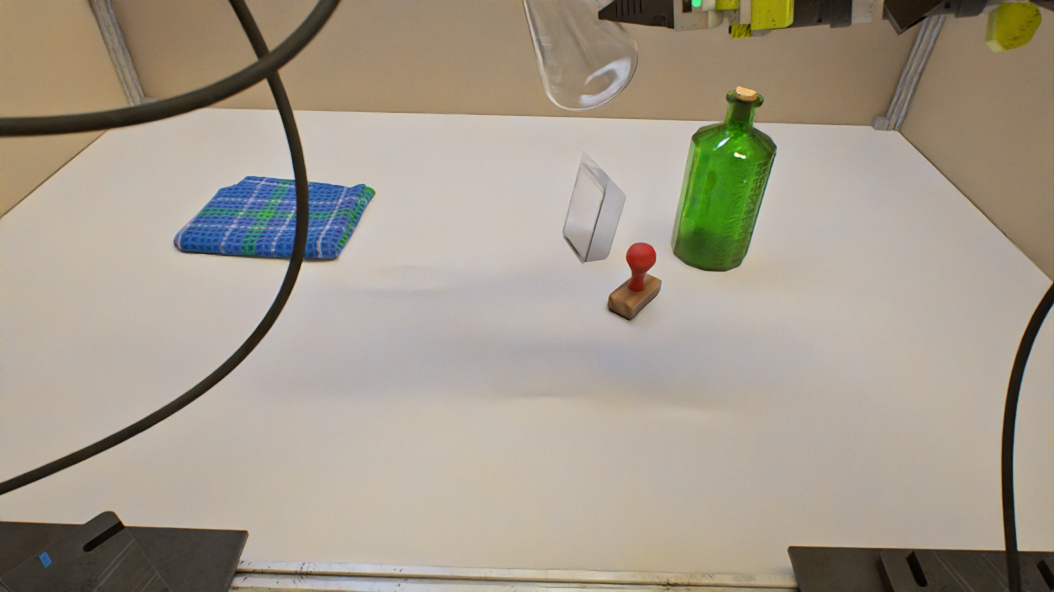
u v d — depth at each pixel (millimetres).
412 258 733
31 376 578
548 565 448
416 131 997
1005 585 404
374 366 597
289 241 719
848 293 697
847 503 491
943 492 500
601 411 560
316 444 526
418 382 582
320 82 1023
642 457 522
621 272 719
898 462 522
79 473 499
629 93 1025
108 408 551
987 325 660
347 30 972
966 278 723
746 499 493
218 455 515
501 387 579
